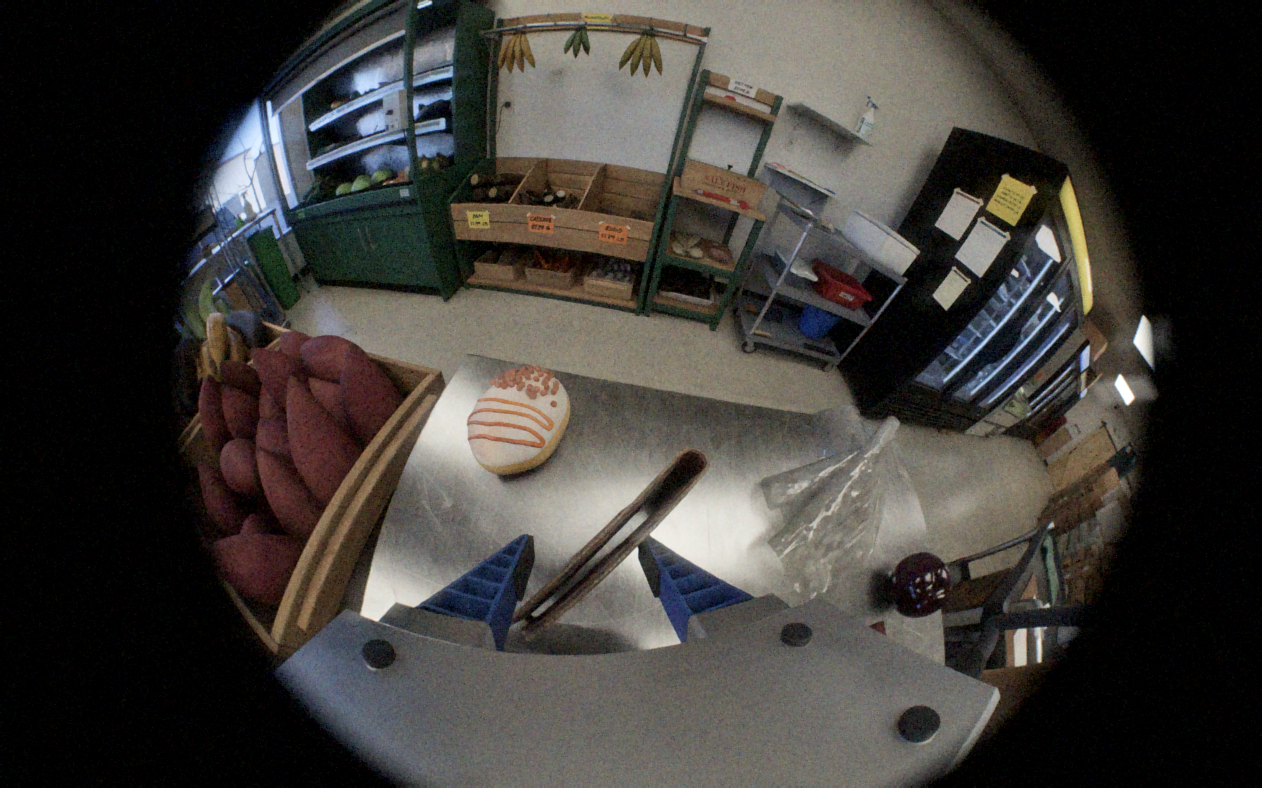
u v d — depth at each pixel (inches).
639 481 7.62
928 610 4.06
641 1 22.25
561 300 63.30
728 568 6.37
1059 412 68.55
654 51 27.08
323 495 3.73
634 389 9.77
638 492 7.39
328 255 37.97
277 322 25.74
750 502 7.85
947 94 21.17
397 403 7.24
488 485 6.35
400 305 49.94
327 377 6.10
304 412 3.62
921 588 4.57
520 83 35.49
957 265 33.22
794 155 48.46
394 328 45.20
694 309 65.97
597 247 51.65
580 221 47.15
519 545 3.52
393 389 7.16
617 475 7.59
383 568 3.74
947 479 53.49
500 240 49.28
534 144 48.47
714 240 69.28
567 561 5.70
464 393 7.91
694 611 2.49
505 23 21.62
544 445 6.49
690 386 54.57
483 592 2.18
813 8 18.14
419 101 30.73
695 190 43.13
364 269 44.44
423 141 40.08
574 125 45.82
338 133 25.36
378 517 5.01
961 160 25.46
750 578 6.24
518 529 5.87
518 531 5.84
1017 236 18.17
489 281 58.51
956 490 51.26
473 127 38.35
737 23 25.38
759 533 7.21
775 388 60.08
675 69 35.72
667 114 44.34
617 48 31.57
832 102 35.82
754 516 7.56
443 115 30.21
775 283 49.95
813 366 69.78
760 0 19.65
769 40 27.46
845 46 23.58
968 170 24.66
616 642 4.59
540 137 47.25
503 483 6.53
